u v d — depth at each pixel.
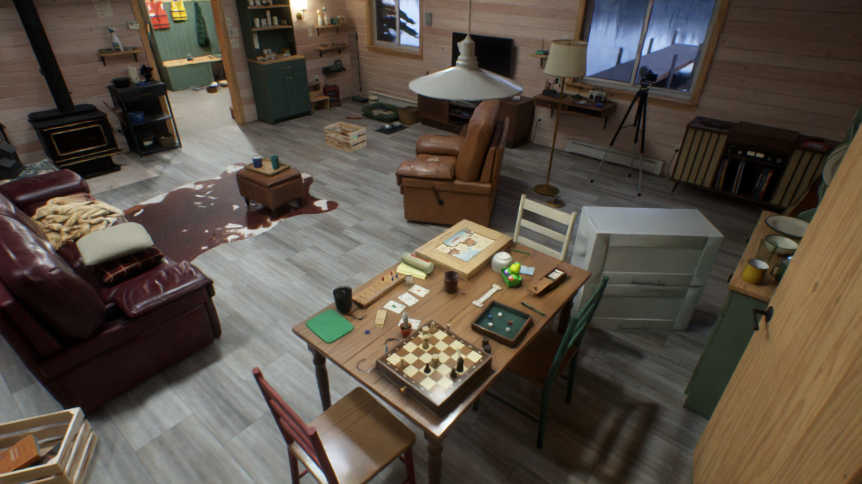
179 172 5.339
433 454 1.750
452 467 2.274
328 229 4.260
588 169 5.584
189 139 6.310
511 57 6.071
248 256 3.856
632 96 5.282
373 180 5.220
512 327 2.054
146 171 5.339
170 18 8.441
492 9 5.975
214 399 2.604
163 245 3.978
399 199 4.814
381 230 4.257
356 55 7.915
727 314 2.233
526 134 6.238
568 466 2.287
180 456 2.304
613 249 2.824
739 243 4.144
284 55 6.751
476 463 2.294
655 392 2.689
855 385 1.094
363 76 8.002
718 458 1.932
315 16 7.253
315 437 1.424
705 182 4.755
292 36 6.841
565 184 5.197
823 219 1.539
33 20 4.455
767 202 4.481
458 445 2.378
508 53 5.936
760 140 4.295
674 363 2.887
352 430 1.938
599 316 3.106
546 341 2.409
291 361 2.858
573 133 5.935
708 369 2.411
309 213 4.518
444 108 6.563
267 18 6.591
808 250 1.593
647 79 4.418
